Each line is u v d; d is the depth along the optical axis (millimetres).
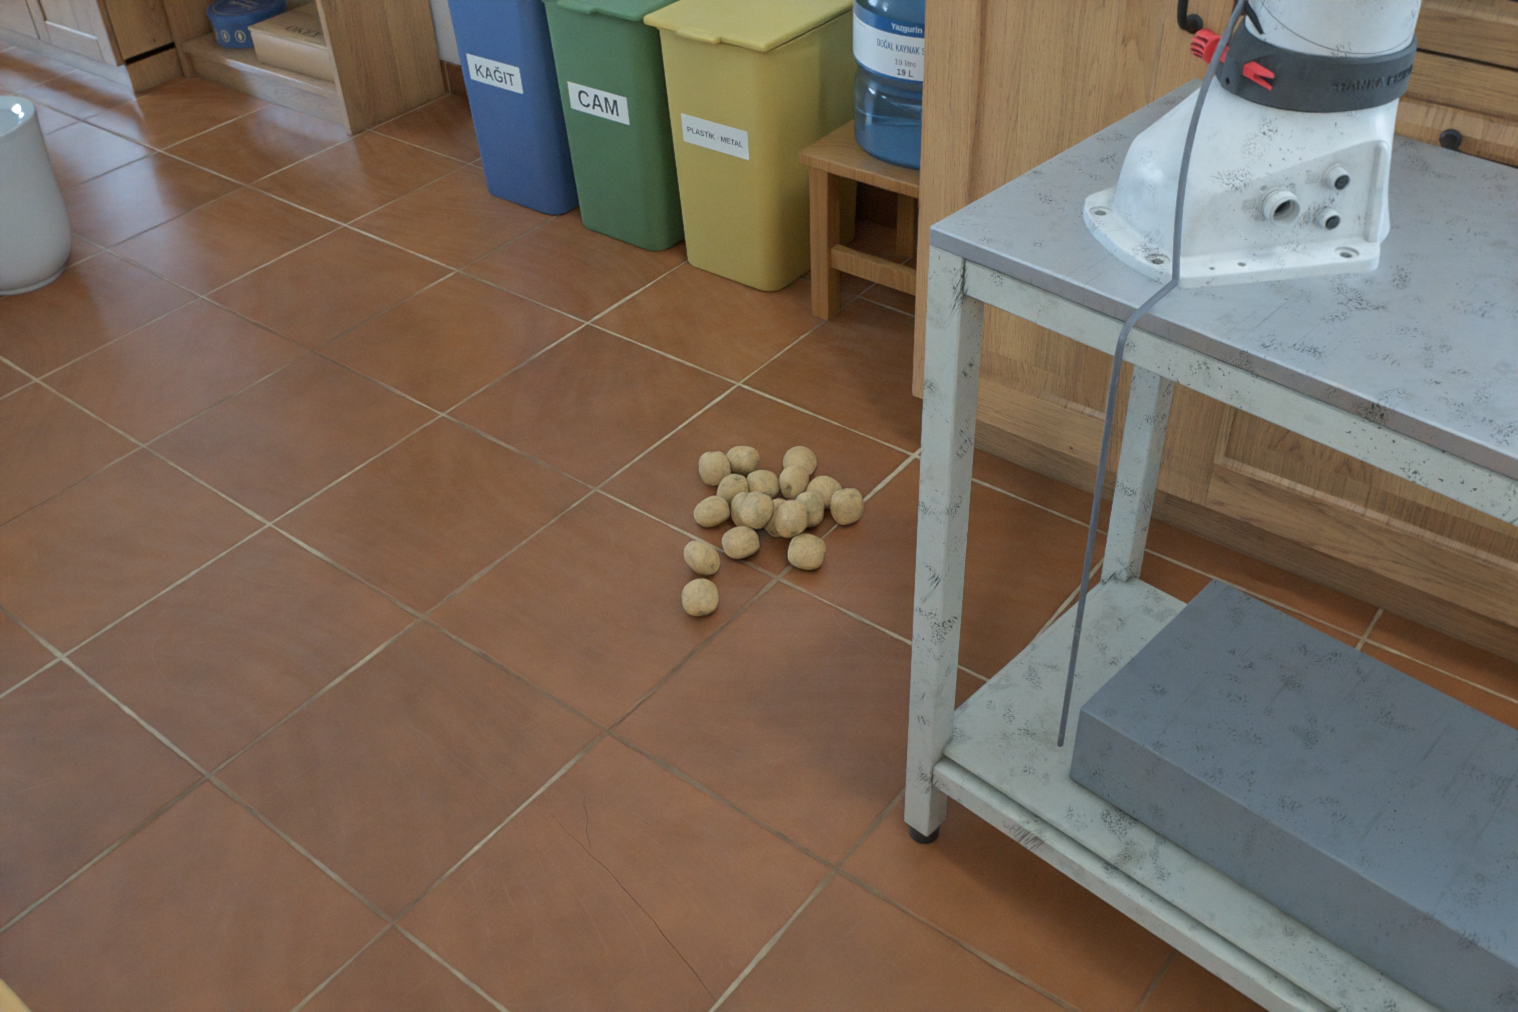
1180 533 1836
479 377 2207
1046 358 1753
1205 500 1711
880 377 2159
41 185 2414
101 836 1506
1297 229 940
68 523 1953
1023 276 974
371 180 2810
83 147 3024
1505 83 1242
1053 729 1379
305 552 1880
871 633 1711
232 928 1407
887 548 1837
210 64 3258
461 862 1462
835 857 1449
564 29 2330
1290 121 903
